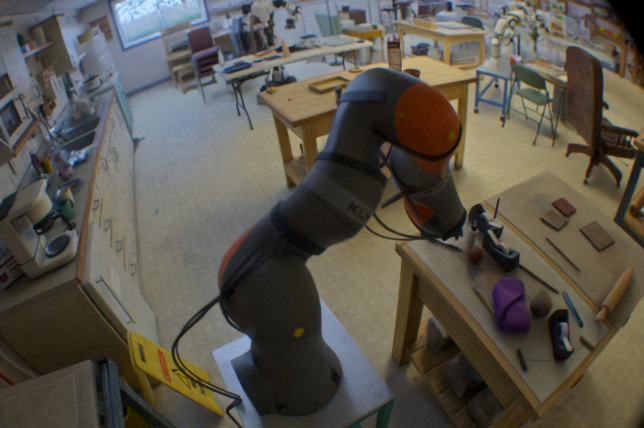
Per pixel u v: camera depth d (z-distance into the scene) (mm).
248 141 3890
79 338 1496
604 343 765
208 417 1722
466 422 1264
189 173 3610
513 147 3042
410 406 1581
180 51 6226
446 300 1060
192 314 2261
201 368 1956
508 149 3027
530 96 2908
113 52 6052
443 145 549
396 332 1628
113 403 971
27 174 2137
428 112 522
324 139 3629
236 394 895
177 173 3664
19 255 1253
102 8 5367
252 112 4515
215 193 3235
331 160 595
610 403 1178
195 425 1694
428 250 1217
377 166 614
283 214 635
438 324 1498
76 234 1482
